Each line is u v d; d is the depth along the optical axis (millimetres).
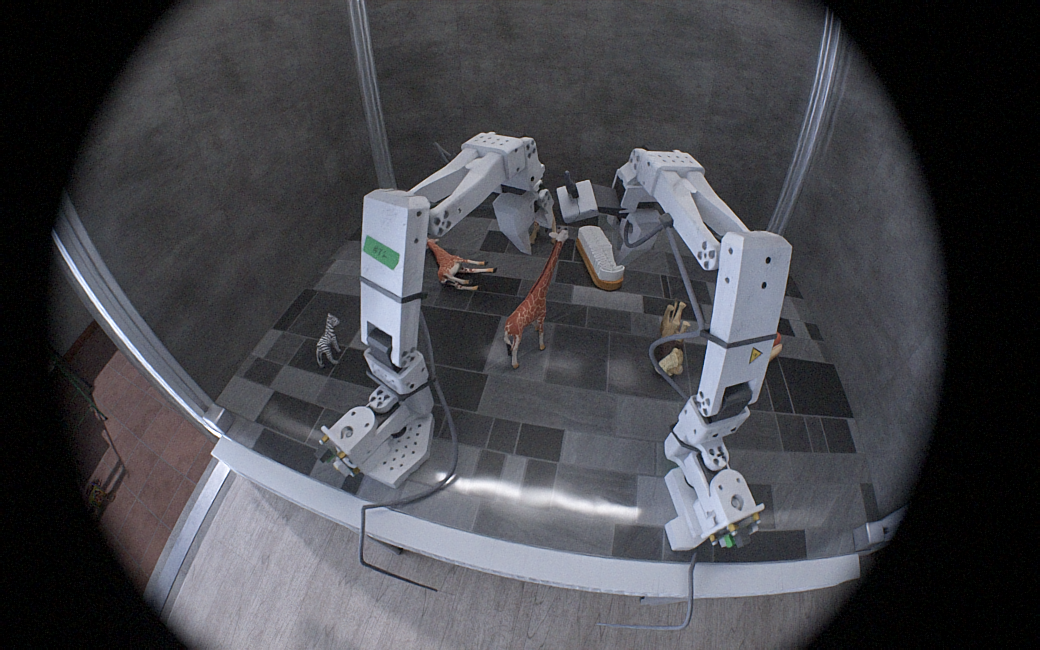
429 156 727
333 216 636
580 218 351
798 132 477
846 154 374
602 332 484
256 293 478
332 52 506
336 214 644
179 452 1231
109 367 1599
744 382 249
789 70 409
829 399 367
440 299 547
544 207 418
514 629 837
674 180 272
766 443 341
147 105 236
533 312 414
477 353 467
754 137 519
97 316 634
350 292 570
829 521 255
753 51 415
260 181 444
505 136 322
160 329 318
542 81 568
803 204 520
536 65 549
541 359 456
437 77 600
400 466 344
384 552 1020
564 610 872
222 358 423
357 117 635
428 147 712
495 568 282
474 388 428
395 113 670
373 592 917
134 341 264
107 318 240
